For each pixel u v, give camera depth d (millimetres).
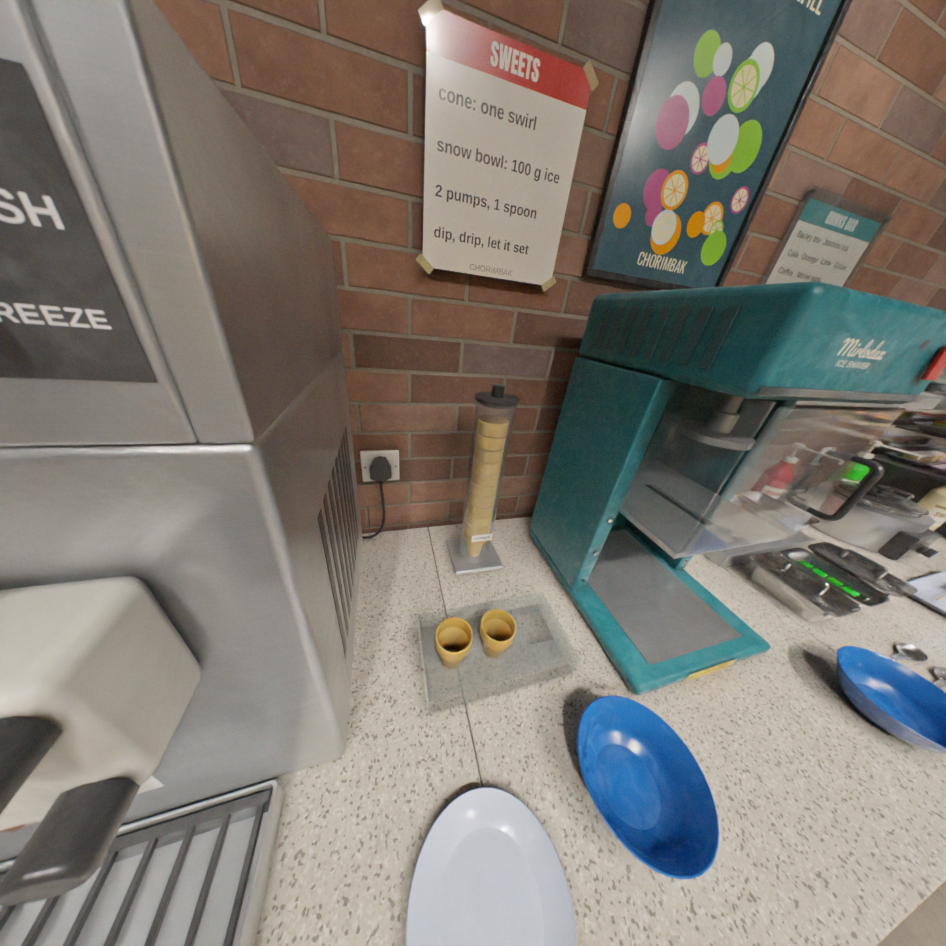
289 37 373
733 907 314
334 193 455
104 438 132
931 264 870
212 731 264
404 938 281
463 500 838
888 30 545
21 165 91
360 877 308
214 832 321
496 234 518
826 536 981
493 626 527
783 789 403
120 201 100
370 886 304
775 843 358
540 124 461
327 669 289
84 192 97
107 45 85
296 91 396
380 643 524
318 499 280
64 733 126
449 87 415
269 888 297
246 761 306
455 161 456
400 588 632
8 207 94
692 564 792
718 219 628
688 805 357
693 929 300
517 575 697
